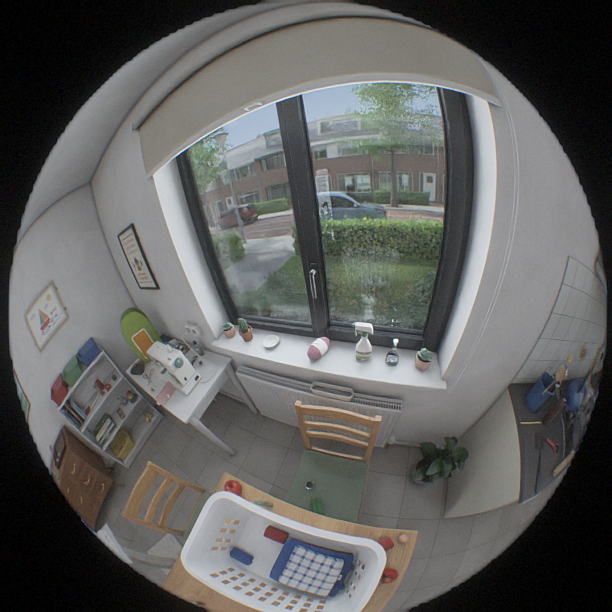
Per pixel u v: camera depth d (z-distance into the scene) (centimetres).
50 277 65.4
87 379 106.3
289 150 61.6
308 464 94.0
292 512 56.0
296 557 35.7
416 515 81.2
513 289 43.8
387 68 23.0
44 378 53.3
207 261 111.7
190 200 89.0
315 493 80.0
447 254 61.7
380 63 22.5
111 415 126.9
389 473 113.3
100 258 119.0
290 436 152.0
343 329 103.7
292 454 138.8
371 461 124.2
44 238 48.1
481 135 29.0
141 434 143.8
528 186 24.7
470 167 41.9
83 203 84.2
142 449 136.9
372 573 20.9
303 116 52.8
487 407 76.6
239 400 185.2
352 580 25.3
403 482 104.7
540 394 40.8
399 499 95.2
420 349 93.8
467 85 15.7
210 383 116.7
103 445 95.4
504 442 51.9
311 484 84.4
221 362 131.3
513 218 33.2
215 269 115.0
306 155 60.1
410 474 108.0
